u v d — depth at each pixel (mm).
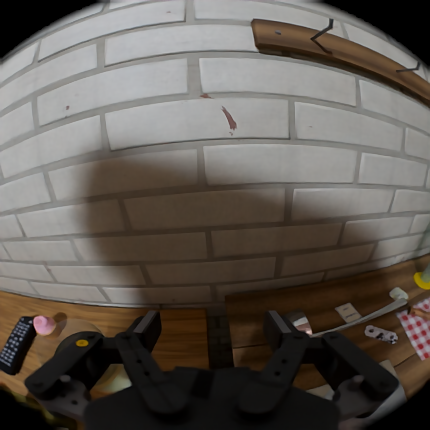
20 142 208
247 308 351
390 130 223
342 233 339
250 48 164
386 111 204
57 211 282
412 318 229
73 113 200
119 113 210
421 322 209
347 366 52
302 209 304
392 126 218
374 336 230
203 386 51
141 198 283
